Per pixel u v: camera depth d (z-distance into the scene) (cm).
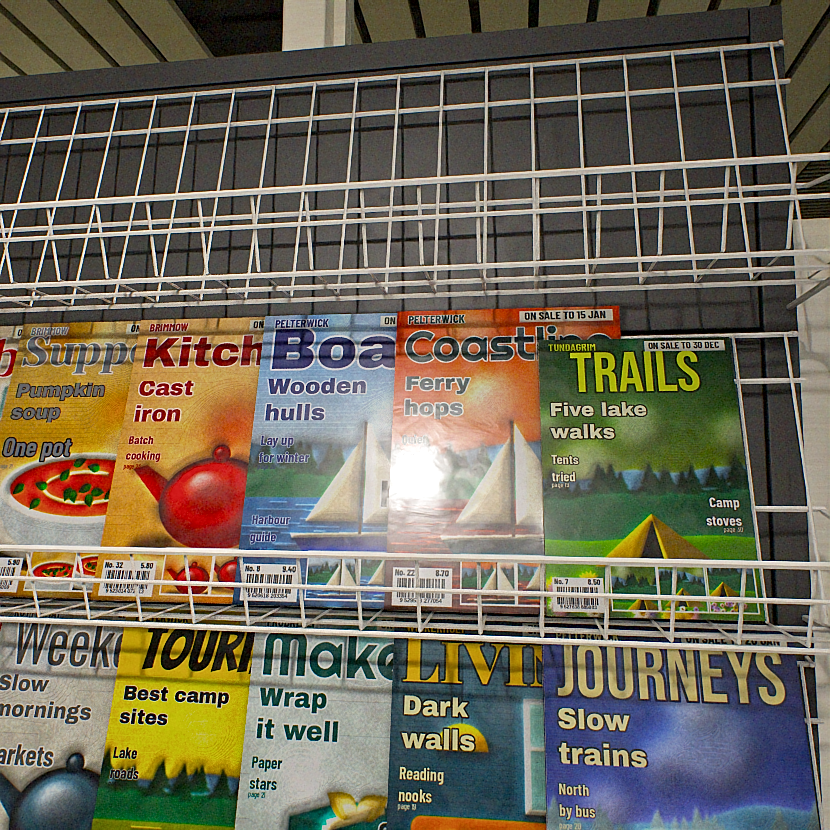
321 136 71.2
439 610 56.2
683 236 64.5
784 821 53.1
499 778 57.6
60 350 70.1
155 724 63.0
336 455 62.1
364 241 52.8
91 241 74.1
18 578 53.5
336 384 64.4
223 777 60.9
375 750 59.7
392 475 60.4
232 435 64.4
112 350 69.4
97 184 74.7
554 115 67.6
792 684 56.0
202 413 65.5
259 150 72.1
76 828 61.3
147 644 65.4
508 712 59.1
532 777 57.3
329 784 59.3
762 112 64.2
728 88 63.2
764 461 61.5
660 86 66.3
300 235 70.5
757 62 64.7
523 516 58.0
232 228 53.7
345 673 62.1
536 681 59.6
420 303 67.8
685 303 63.9
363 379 64.3
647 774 55.1
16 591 62.2
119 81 75.1
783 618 59.6
